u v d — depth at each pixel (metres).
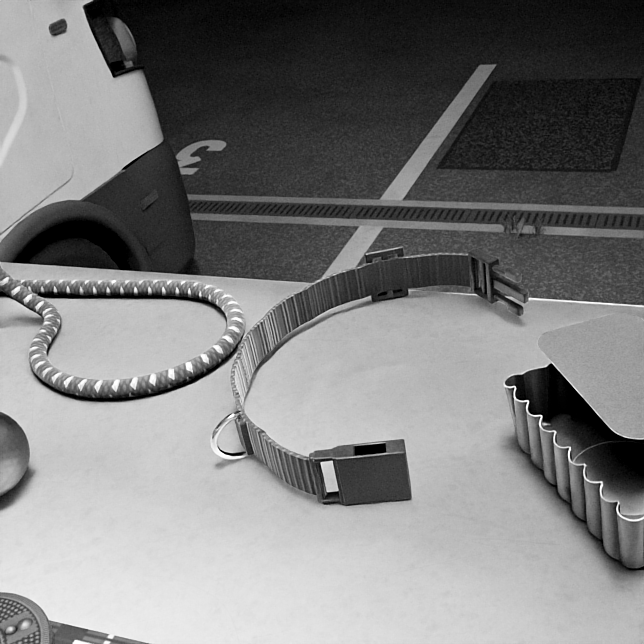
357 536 0.371
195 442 0.440
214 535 0.383
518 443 0.404
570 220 3.477
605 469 0.382
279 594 0.350
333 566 0.359
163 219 2.804
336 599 0.344
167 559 0.375
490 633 0.320
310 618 0.338
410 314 0.510
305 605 0.344
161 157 2.777
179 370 0.478
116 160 2.580
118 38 2.681
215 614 0.346
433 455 0.406
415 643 0.321
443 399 0.439
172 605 0.353
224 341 0.496
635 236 3.299
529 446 0.392
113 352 0.523
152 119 2.747
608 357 0.393
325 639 0.329
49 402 0.489
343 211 3.851
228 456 0.419
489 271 0.488
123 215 2.614
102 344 0.532
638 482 0.372
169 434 0.448
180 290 0.560
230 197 4.167
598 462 0.386
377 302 0.526
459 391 0.443
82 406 0.481
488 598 0.334
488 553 0.352
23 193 2.240
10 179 2.194
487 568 0.346
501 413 0.424
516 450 0.400
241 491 0.405
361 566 0.356
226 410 0.458
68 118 2.372
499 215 3.606
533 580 0.337
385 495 0.383
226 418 0.410
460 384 0.448
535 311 0.493
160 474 0.423
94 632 0.347
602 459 0.387
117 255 2.715
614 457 0.387
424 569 0.350
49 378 0.494
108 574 0.373
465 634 0.322
